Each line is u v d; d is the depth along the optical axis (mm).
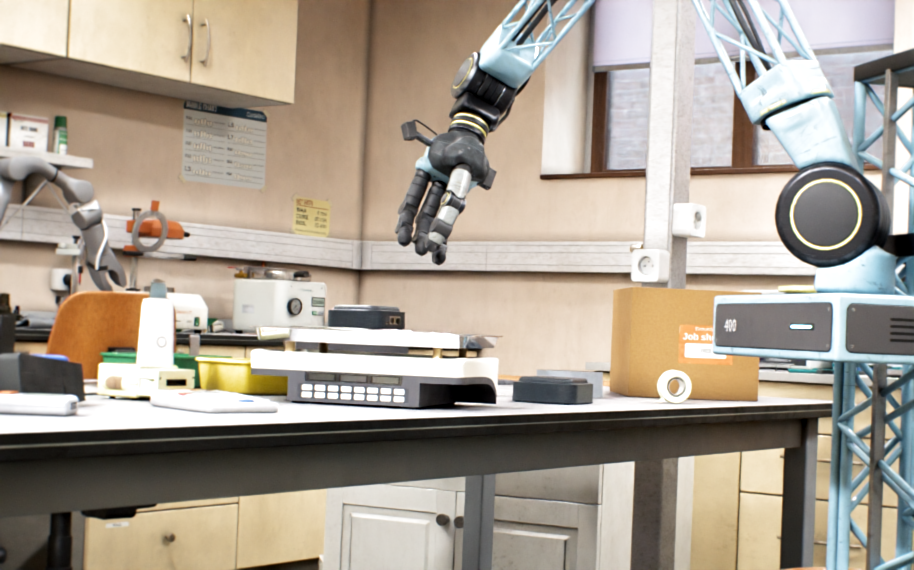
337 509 3930
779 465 4564
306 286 5458
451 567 3777
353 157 6335
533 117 5905
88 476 1565
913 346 1785
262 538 5072
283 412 1898
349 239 6327
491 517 3410
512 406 2279
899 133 2198
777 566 4556
